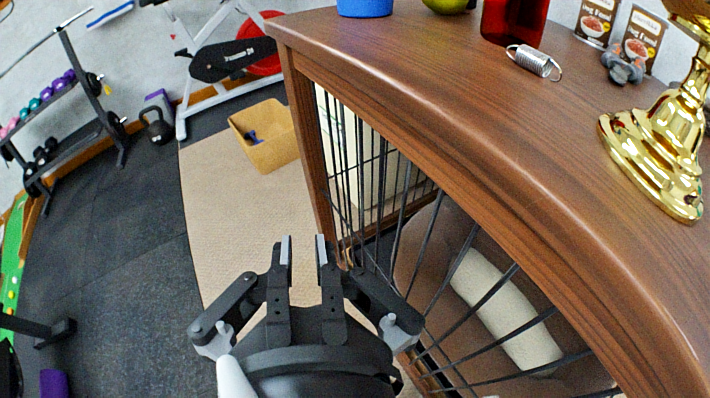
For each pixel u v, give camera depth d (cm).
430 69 16.7
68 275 81.7
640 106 15.3
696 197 6.4
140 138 149.2
